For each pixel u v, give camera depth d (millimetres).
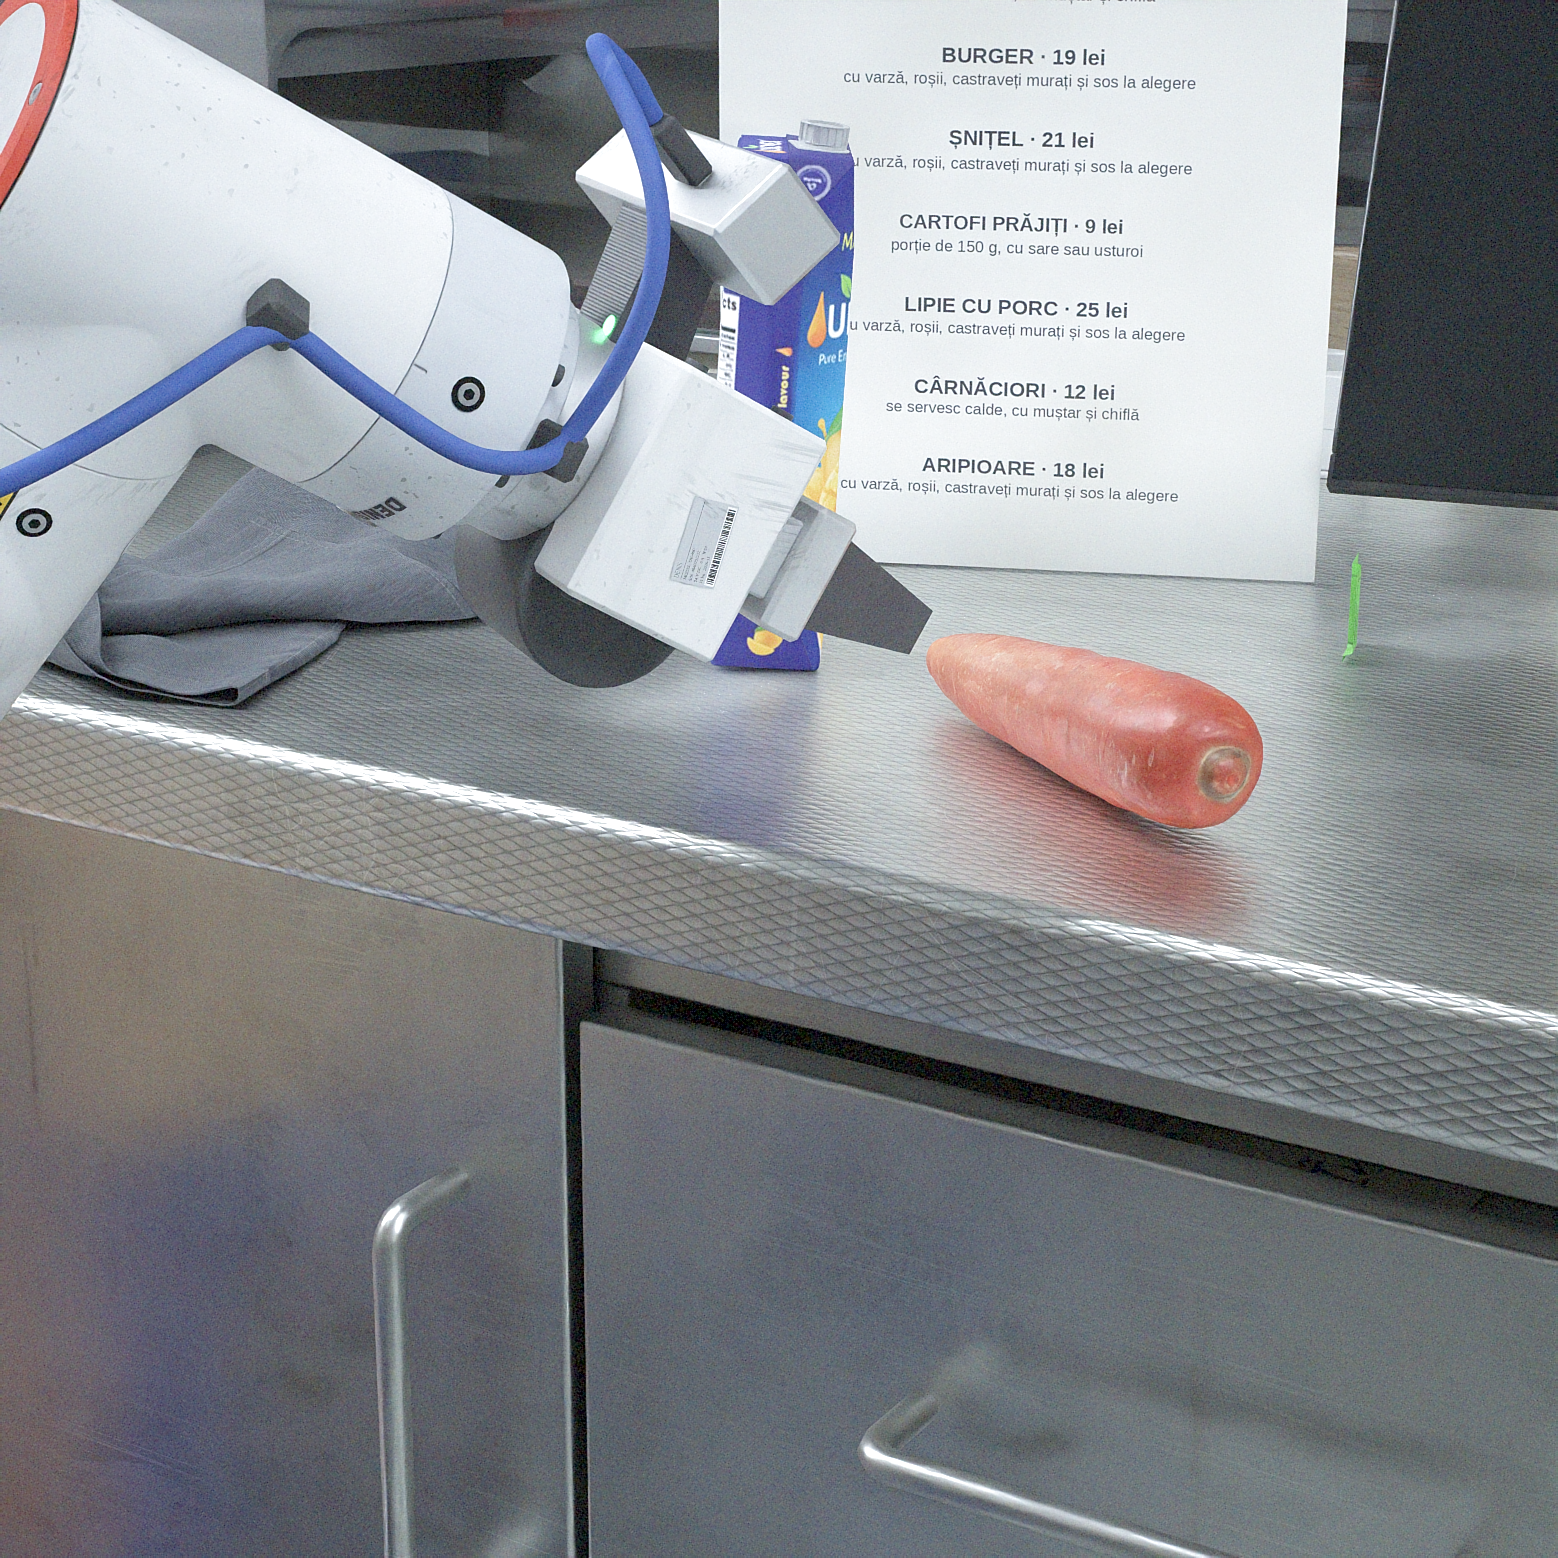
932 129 1077
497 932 926
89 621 988
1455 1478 805
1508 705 967
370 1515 1021
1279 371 1083
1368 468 1079
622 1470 957
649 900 861
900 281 1095
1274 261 1071
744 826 857
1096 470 1104
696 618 769
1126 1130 846
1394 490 1075
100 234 686
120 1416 1073
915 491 1118
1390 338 1085
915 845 843
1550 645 1031
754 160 755
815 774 901
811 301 955
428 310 725
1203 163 1065
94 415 713
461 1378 982
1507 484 1063
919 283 1095
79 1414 1084
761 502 767
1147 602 1081
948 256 1090
